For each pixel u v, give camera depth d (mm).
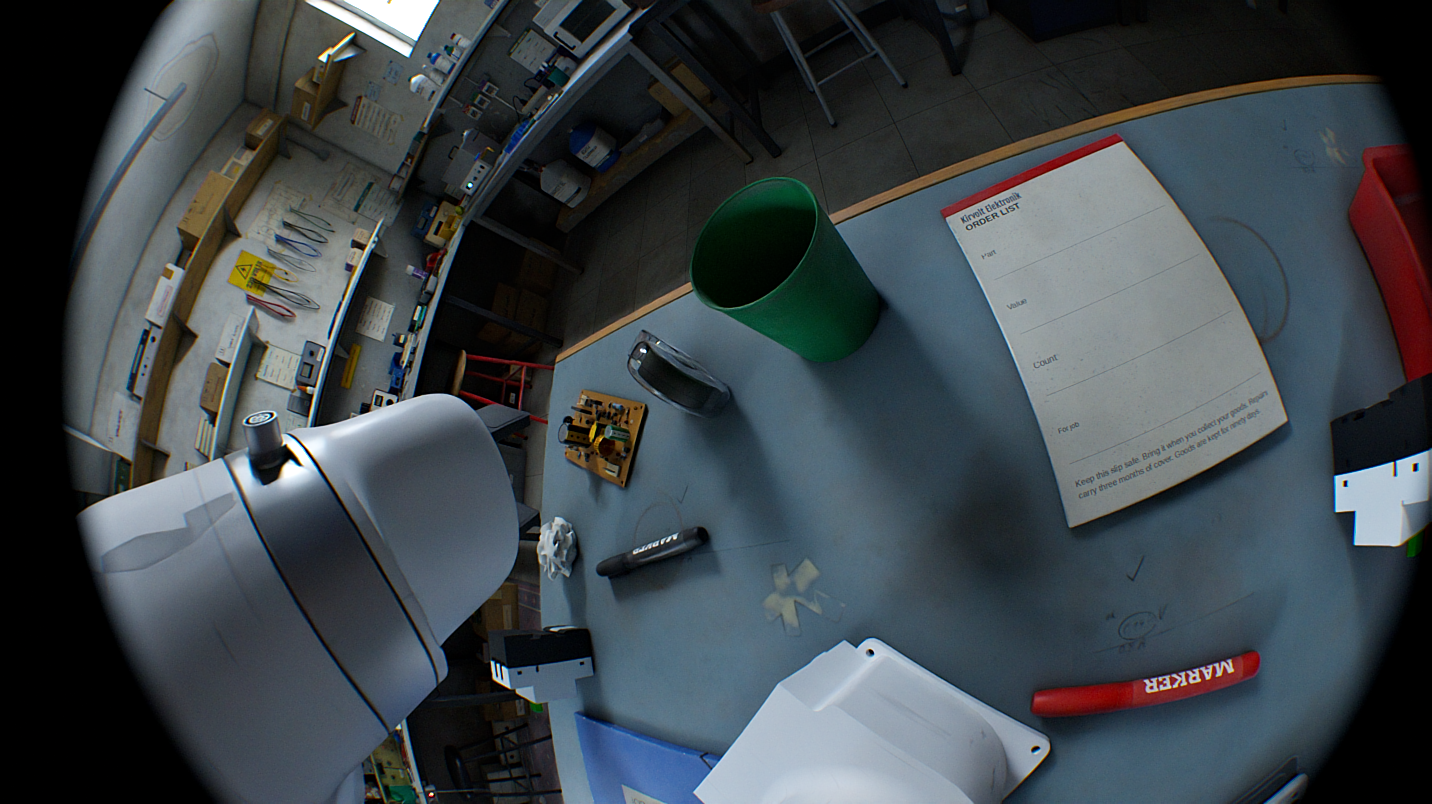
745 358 313
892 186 1183
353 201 1610
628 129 1880
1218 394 119
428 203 1827
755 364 306
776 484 265
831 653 186
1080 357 172
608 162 1898
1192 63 570
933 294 239
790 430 272
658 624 286
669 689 260
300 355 1280
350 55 966
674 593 286
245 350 940
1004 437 192
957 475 201
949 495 200
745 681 230
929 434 217
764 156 1602
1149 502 135
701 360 341
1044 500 170
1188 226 141
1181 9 559
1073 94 861
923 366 231
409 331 1729
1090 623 134
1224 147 124
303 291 1321
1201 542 110
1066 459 165
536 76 1383
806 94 1584
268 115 853
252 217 993
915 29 1325
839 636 208
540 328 2353
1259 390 101
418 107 1501
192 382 657
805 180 1415
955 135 1091
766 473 272
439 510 79
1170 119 152
